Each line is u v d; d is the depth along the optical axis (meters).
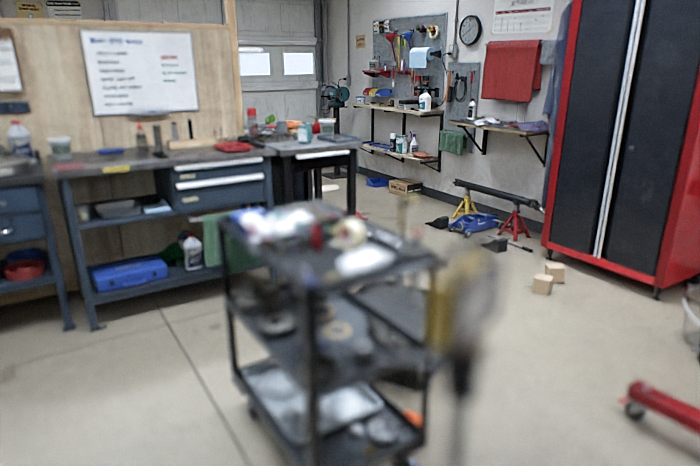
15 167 2.469
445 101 4.885
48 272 2.725
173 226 3.404
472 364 0.794
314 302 1.325
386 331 1.764
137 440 1.985
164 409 2.160
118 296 2.803
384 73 5.559
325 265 1.504
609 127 3.133
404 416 1.836
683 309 2.995
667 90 2.810
